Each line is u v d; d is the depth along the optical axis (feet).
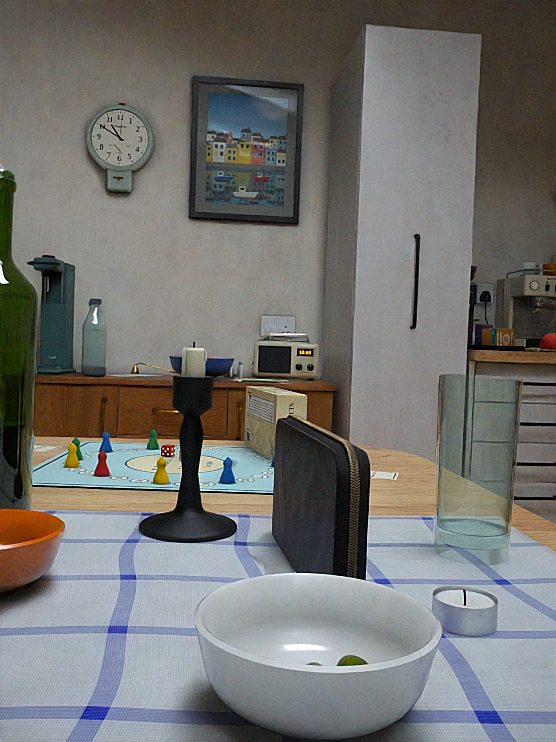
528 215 10.218
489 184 10.135
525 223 10.218
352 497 1.326
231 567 1.701
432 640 0.951
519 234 10.214
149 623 1.349
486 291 10.118
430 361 8.171
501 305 9.753
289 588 1.194
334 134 9.588
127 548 1.824
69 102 9.449
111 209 9.566
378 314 8.080
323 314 9.945
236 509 2.302
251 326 9.839
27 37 9.357
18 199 9.427
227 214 9.662
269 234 9.815
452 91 8.071
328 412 8.580
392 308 8.096
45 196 9.464
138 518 2.128
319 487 1.459
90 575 1.608
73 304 9.213
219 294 9.772
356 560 1.340
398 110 8.011
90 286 9.576
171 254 9.678
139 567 1.676
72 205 9.507
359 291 8.045
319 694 0.864
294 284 9.882
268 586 1.183
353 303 8.099
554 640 1.338
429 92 8.042
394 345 8.116
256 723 0.916
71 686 1.095
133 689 1.093
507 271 10.217
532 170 10.197
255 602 1.165
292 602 1.191
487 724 1.028
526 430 8.337
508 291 9.546
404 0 9.893
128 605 1.436
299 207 9.846
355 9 9.822
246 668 0.888
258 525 2.096
